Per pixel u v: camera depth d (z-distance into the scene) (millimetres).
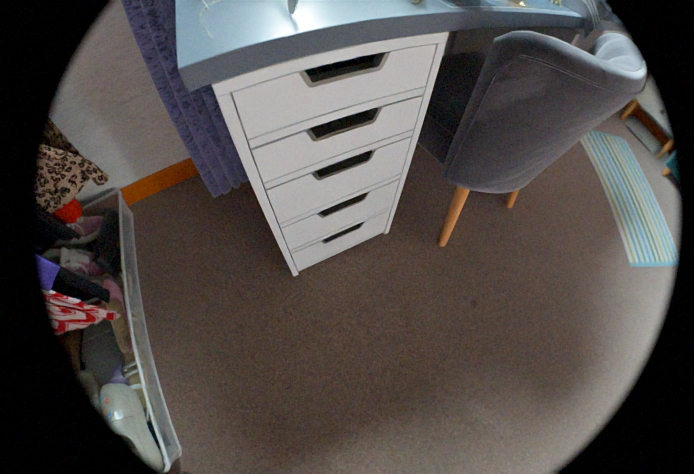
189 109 692
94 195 873
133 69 648
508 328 832
